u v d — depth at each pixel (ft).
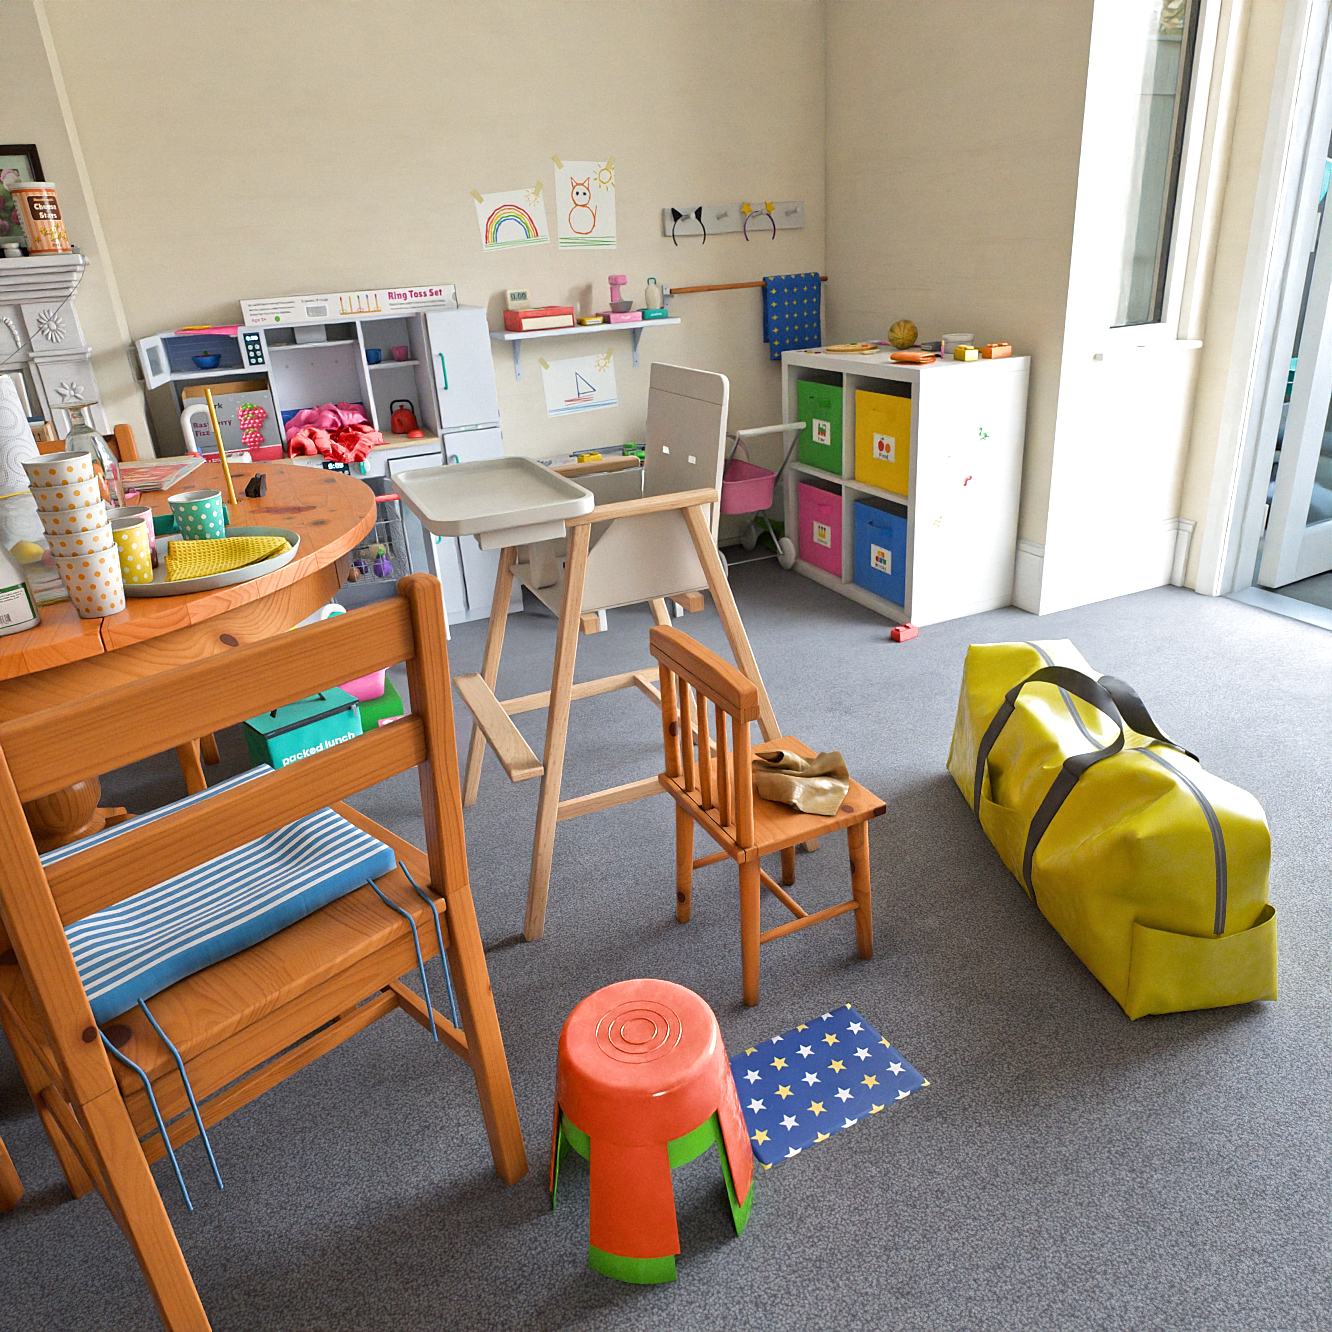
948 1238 3.904
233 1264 3.992
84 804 5.577
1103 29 8.129
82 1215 4.246
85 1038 2.828
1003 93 9.085
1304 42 8.292
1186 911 4.689
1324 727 7.512
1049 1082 4.580
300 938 3.554
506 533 5.093
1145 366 9.534
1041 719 5.816
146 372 8.465
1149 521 10.266
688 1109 3.660
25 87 7.906
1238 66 8.797
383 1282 3.882
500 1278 3.867
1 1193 4.241
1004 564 10.093
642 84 10.703
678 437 6.067
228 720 2.860
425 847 6.750
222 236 9.615
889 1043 4.860
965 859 6.234
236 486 6.093
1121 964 4.903
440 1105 4.678
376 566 9.306
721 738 4.755
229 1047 3.232
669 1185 3.687
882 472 9.949
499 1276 3.875
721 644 9.825
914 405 9.092
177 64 9.029
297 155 9.641
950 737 7.736
